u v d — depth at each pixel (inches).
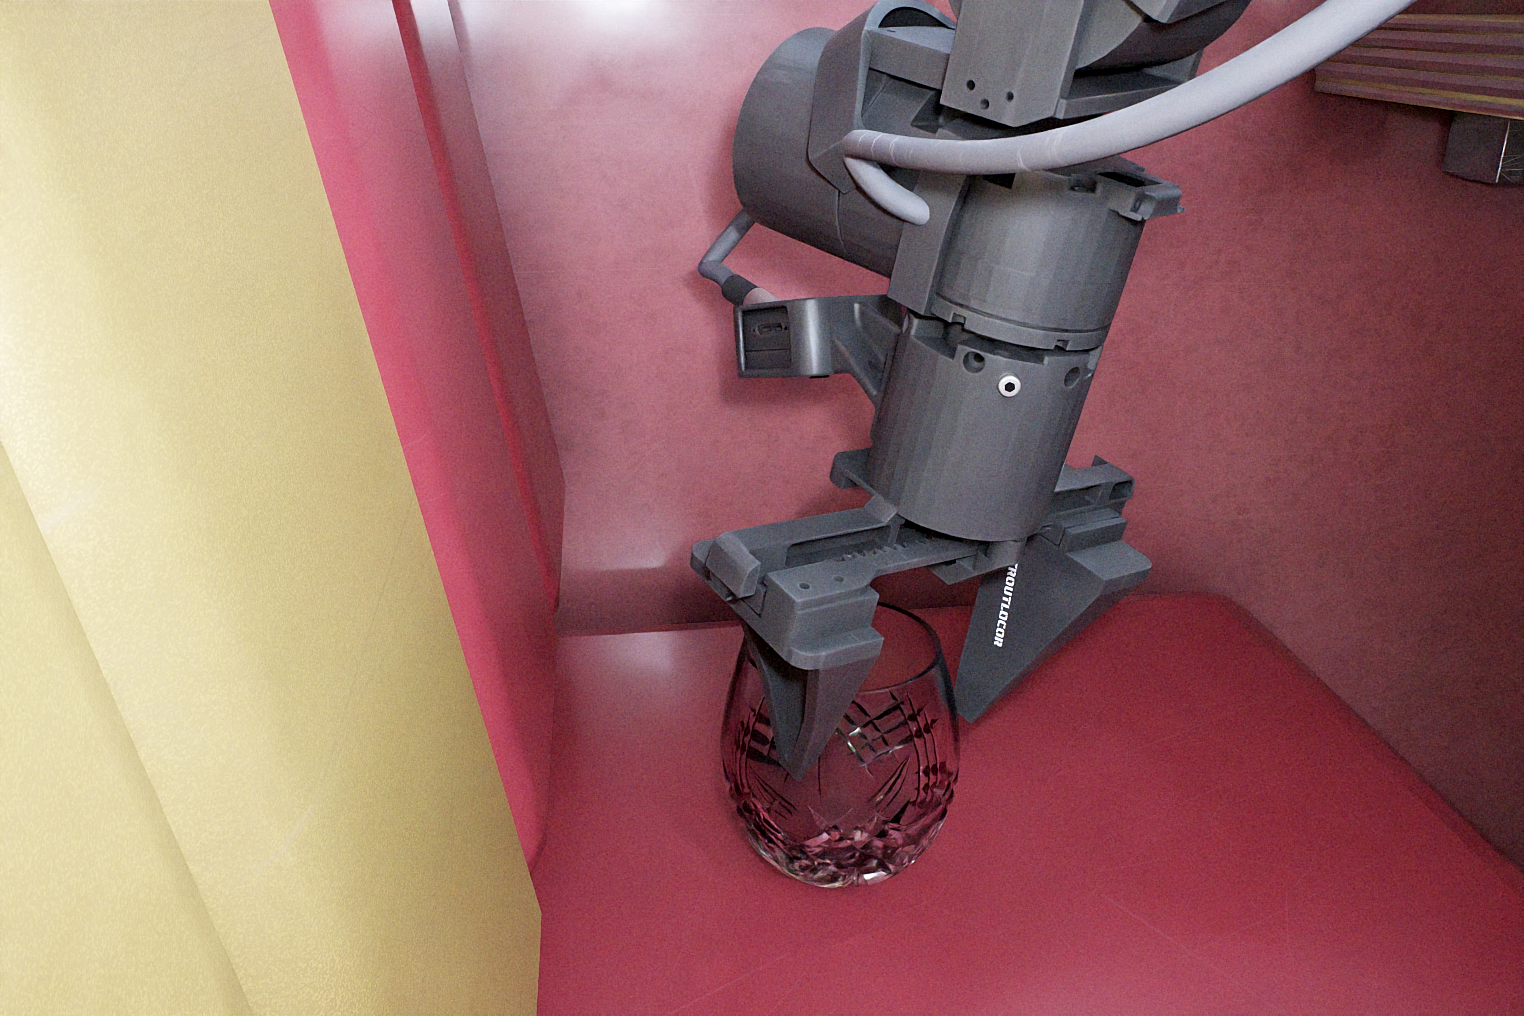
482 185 19.98
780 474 25.29
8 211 5.01
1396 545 27.81
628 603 26.00
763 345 16.32
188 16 7.25
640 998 15.67
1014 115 11.57
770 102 13.84
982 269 12.69
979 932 16.74
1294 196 24.34
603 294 23.42
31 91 5.16
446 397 13.10
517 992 10.80
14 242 5.04
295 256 8.49
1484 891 17.42
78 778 4.42
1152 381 25.51
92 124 5.63
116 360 5.52
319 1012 6.72
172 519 5.80
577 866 18.05
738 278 17.75
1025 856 18.20
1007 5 11.29
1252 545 27.34
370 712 8.12
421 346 12.29
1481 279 25.53
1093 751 20.71
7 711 4.07
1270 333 25.42
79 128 5.49
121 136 5.94
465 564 12.61
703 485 25.18
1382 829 18.73
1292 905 17.19
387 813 8.05
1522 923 16.82
